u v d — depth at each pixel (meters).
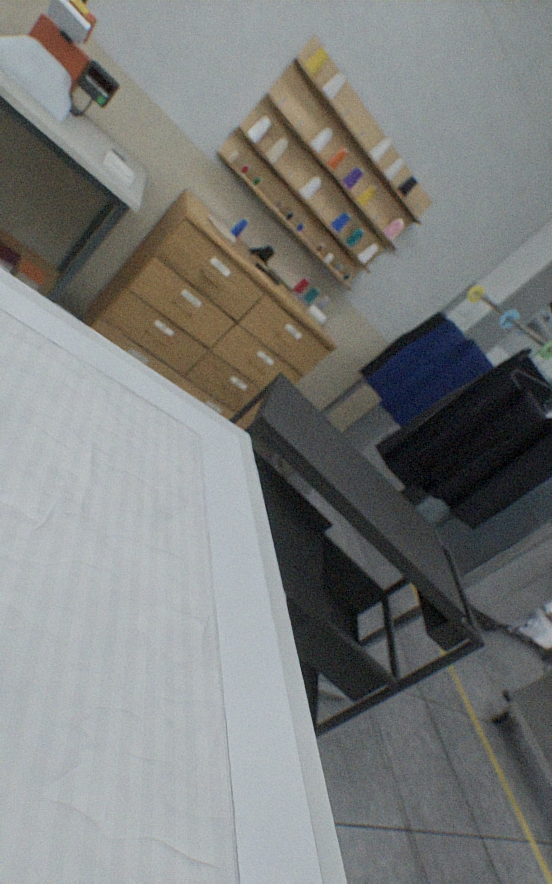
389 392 2.441
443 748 2.461
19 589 0.428
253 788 0.474
